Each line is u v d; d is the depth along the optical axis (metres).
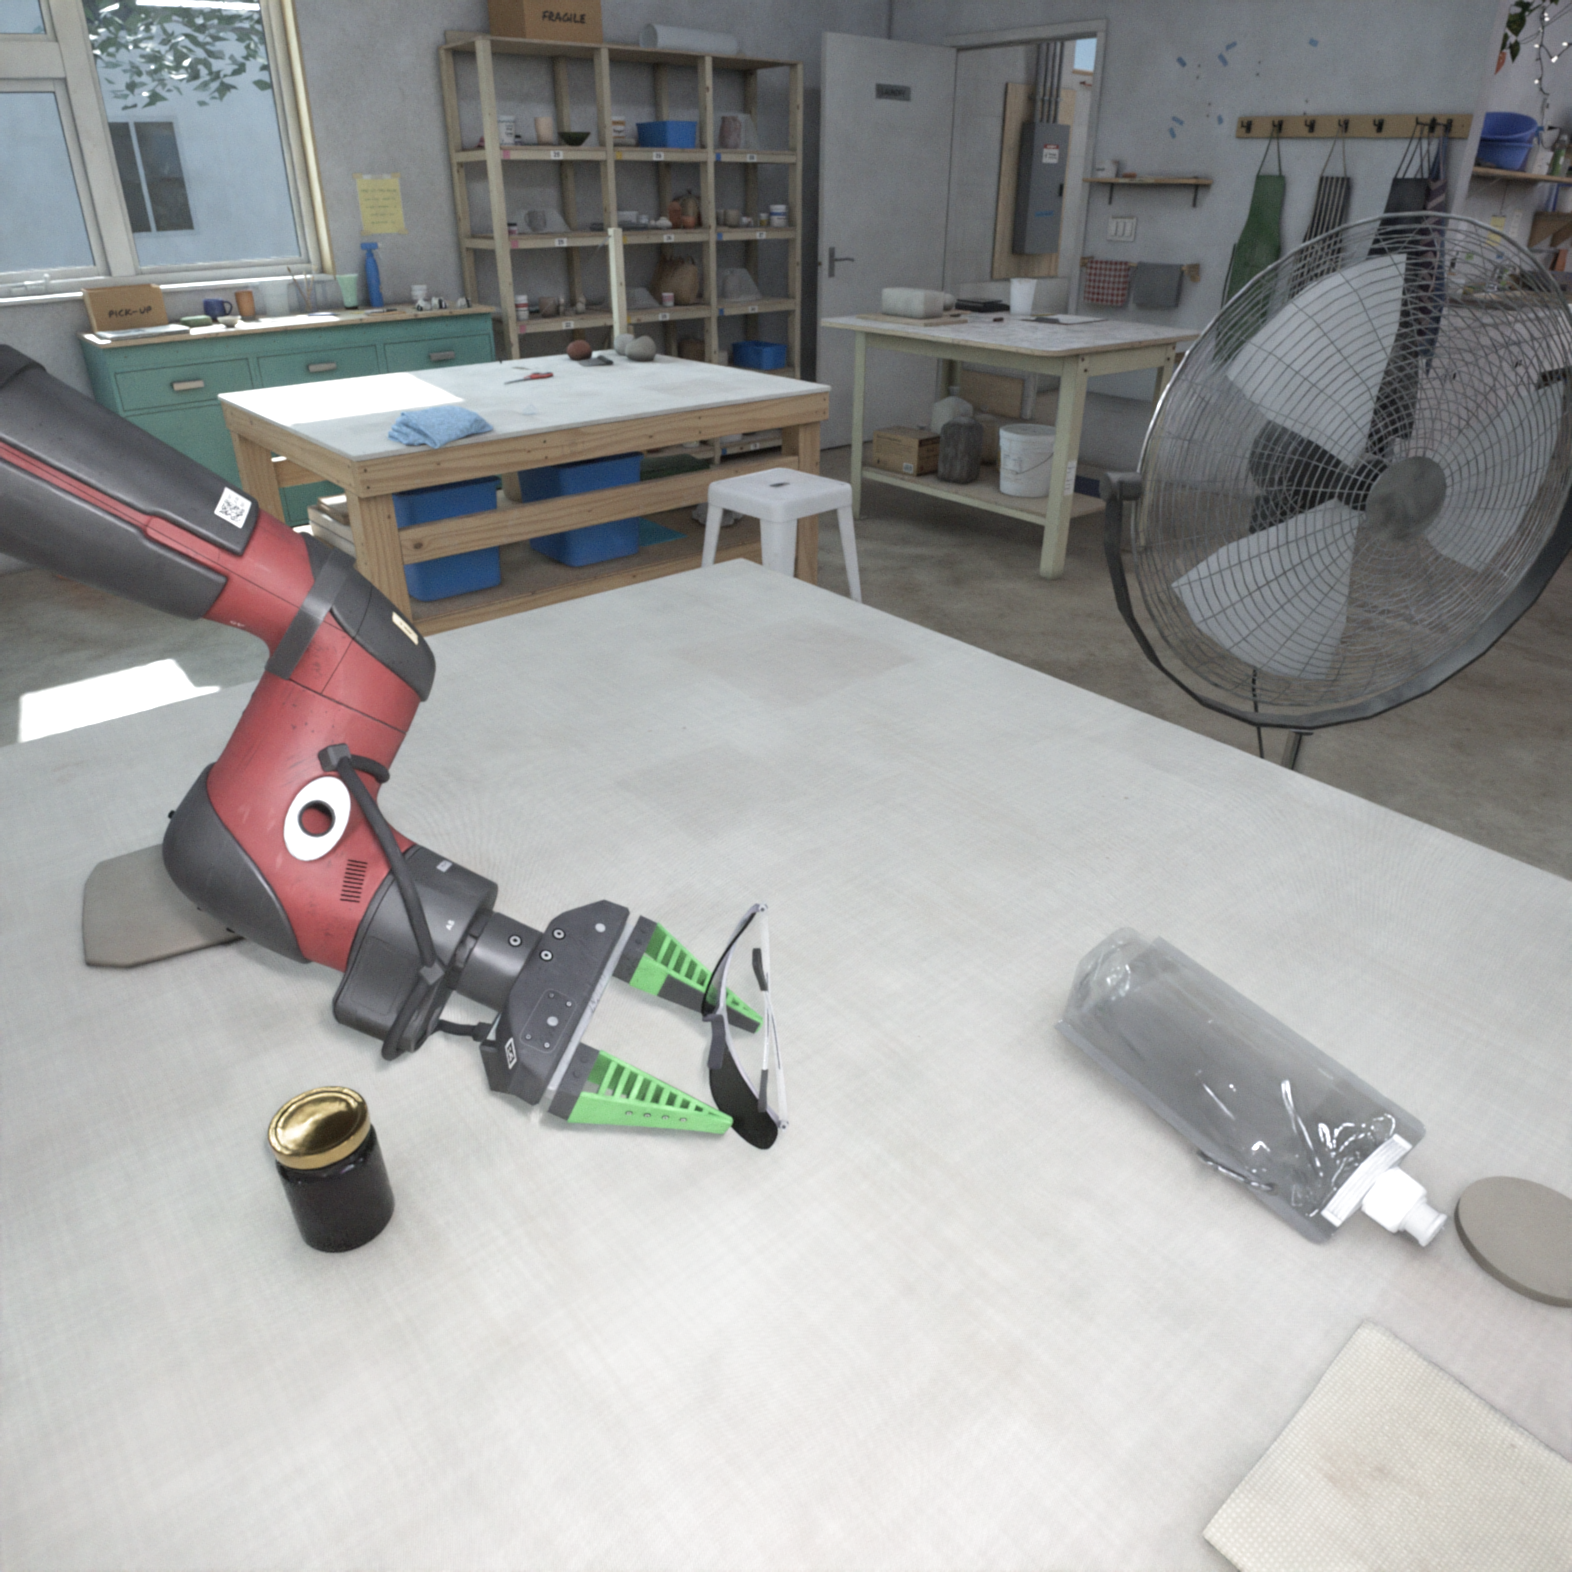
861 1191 0.667
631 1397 0.550
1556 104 6.079
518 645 1.457
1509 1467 0.507
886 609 3.885
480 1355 0.570
